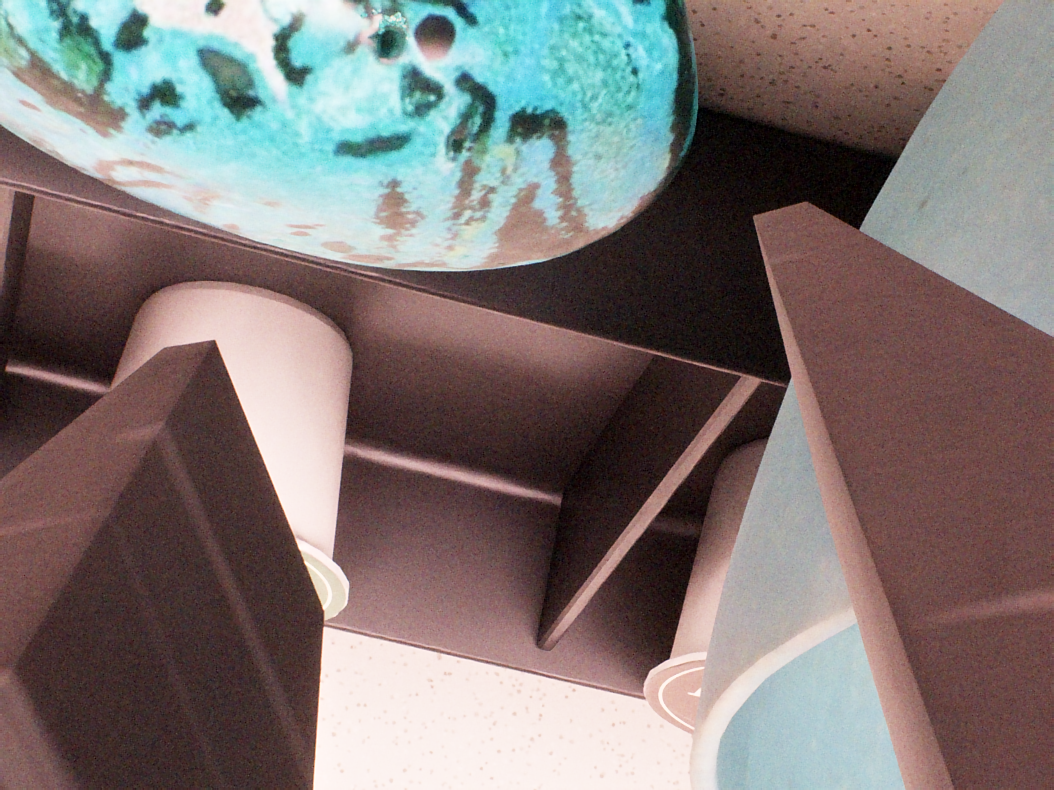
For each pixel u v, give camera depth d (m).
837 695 0.321
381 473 0.514
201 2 0.280
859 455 0.062
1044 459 0.059
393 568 0.508
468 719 0.527
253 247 0.371
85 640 0.066
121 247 0.458
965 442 0.061
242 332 0.458
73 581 0.066
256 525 0.079
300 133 0.290
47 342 0.495
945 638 0.054
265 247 0.372
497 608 0.510
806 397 0.072
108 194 0.368
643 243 0.387
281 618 0.080
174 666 0.072
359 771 0.518
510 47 0.291
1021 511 0.057
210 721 0.073
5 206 0.380
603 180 0.309
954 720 0.051
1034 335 0.065
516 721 0.530
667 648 0.517
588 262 0.384
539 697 0.533
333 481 0.464
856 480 0.061
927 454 0.061
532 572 0.515
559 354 0.471
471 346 0.473
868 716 0.327
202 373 0.077
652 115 0.303
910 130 0.399
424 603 0.507
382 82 0.288
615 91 0.298
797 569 0.244
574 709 0.534
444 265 0.320
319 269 0.455
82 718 0.066
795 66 0.388
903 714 0.063
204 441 0.076
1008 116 0.251
